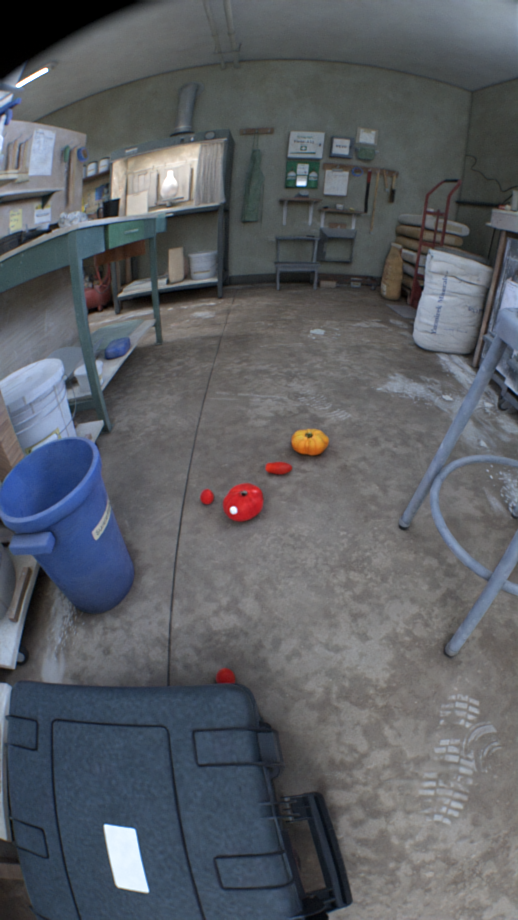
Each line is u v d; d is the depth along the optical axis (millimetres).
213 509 965
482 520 1022
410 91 1647
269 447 1173
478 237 2591
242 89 1464
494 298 1571
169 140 1444
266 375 1547
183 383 1471
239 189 2347
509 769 544
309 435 1128
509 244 1228
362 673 692
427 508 1037
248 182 2212
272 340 1875
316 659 706
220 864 251
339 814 487
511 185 1892
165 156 1764
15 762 259
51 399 774
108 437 1169
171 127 1619
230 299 2592
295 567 861
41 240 608
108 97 1004
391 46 942
